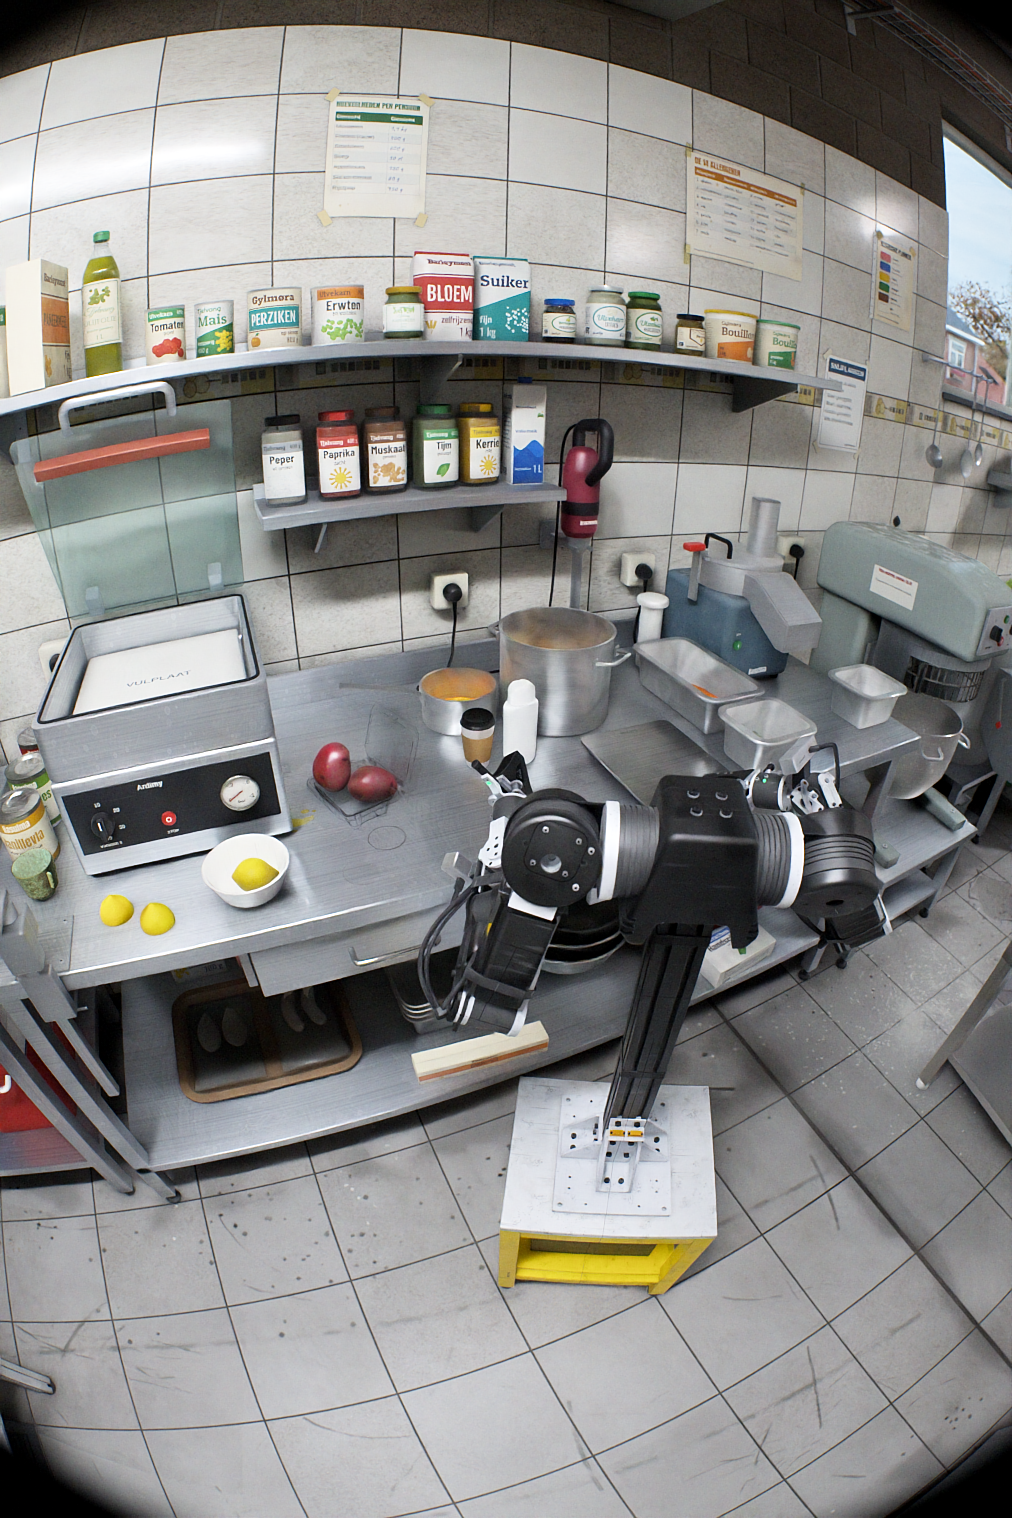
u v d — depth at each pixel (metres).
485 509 1.442
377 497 1.254
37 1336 0.853
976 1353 0.835
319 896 1.019
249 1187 1.355
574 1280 1.105
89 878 1.013
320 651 1.535
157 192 0.882
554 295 1.318
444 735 1.436
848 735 1.472
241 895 0.930
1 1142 1.136
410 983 1.625
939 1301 1.001
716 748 1.411
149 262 0.958
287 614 1.459
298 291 0.988
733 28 1.008
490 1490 0.743
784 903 0.665
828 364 1.680
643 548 1.755
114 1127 1.071
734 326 1.329
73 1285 1.012
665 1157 1.024
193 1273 1.128
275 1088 1.399
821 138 1.275
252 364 0.938
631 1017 0.867
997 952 1.973
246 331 1.118
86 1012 1.528
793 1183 1.375
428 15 0.836
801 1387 0.898
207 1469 0.688
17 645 1.210
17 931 0.738
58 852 1.050
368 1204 1.355
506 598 1.667
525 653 1.357
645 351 1.190
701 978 1.718
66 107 0.670
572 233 1.250
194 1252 1.177
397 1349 1.040
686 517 1.760
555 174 1.156
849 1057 1.691
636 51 1.013
